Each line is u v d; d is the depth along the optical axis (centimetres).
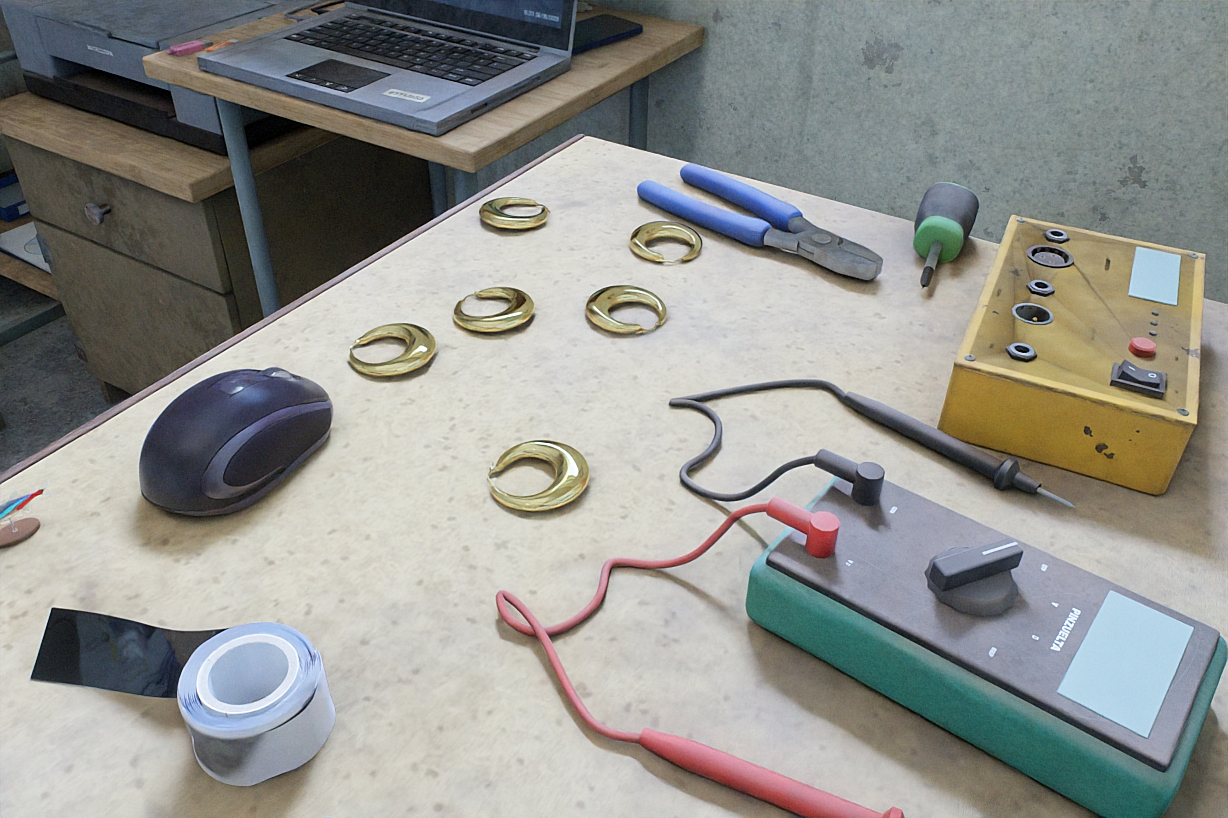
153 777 33.6
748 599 38.5
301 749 33.7
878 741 35.2
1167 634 34.7
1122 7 107.0
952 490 45.6
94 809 32.7
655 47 124.3
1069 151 117.0
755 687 36.9
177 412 43.3
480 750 34.7
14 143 153.1
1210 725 36.0
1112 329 48.6
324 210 154.7
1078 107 114.1
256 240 133.5
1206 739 35.5
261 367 52.2
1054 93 114.7
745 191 66.6
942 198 62.1
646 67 122.0
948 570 35.0
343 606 39.6
